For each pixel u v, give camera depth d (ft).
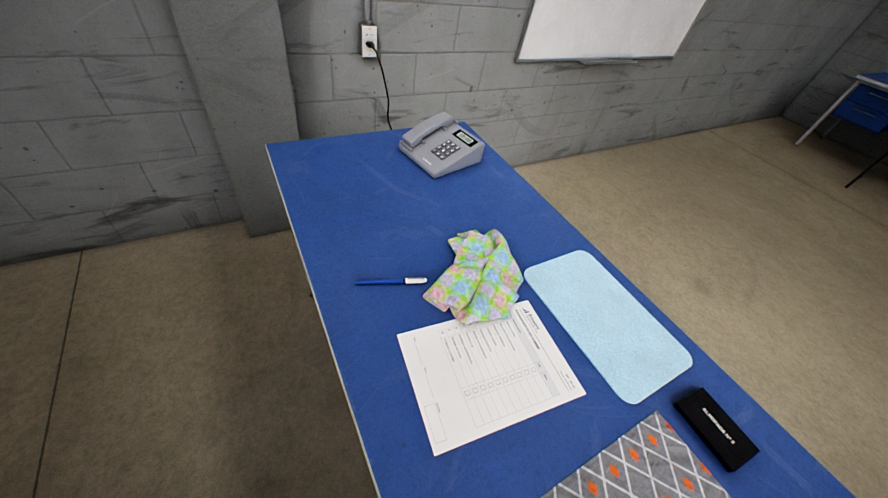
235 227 5.678
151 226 5.172
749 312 6.108
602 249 6.700
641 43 7.421
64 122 3.895
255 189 5.023
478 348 2.142
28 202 4.249
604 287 2.656
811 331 6.013
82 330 4.174
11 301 4.287
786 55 11.050
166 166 4.705
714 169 9.936
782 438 2.035
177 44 3.894
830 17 10.697
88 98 3.852
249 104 4.216
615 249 6.760
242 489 3.361
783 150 11.791
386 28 4.822
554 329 2.330
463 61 5.743
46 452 3.332
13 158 3.901
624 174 8.922
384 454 1.671
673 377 2.196
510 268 2.562
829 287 6.945
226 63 3.824
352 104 5.346
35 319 4.180
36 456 3.301
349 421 3.922
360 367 1.950
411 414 1.817
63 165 4.161
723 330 5.723
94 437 3.469
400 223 2.830
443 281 2.386
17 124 3.725
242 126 4.351
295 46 4.452
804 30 10.485
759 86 11.669
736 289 6.480
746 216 8.382
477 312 2.218
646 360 2.254
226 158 4.527
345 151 3.441
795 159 11.391
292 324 4.639
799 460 1.959
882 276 7.491
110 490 3.212
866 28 11.956
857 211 9.457
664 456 1.859
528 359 2.141
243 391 3.973
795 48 11.012
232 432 3.677
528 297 2.490
